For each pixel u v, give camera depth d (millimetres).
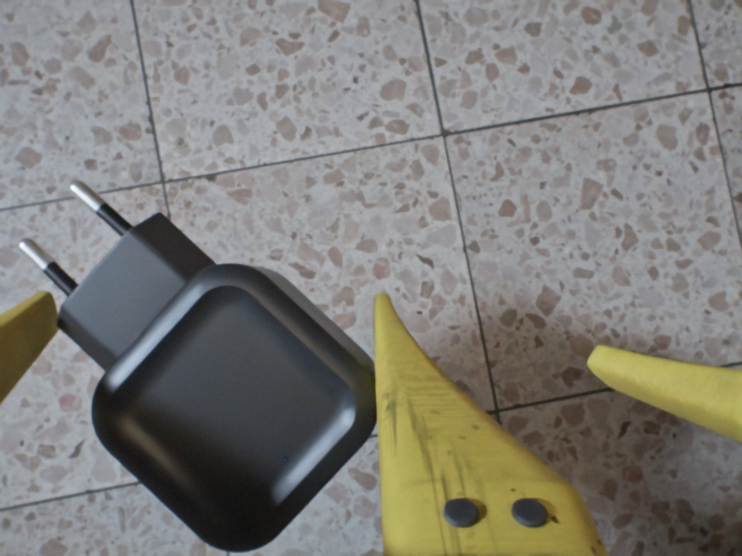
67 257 226
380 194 233
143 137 229
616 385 86
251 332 128
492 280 233
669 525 232
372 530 226
